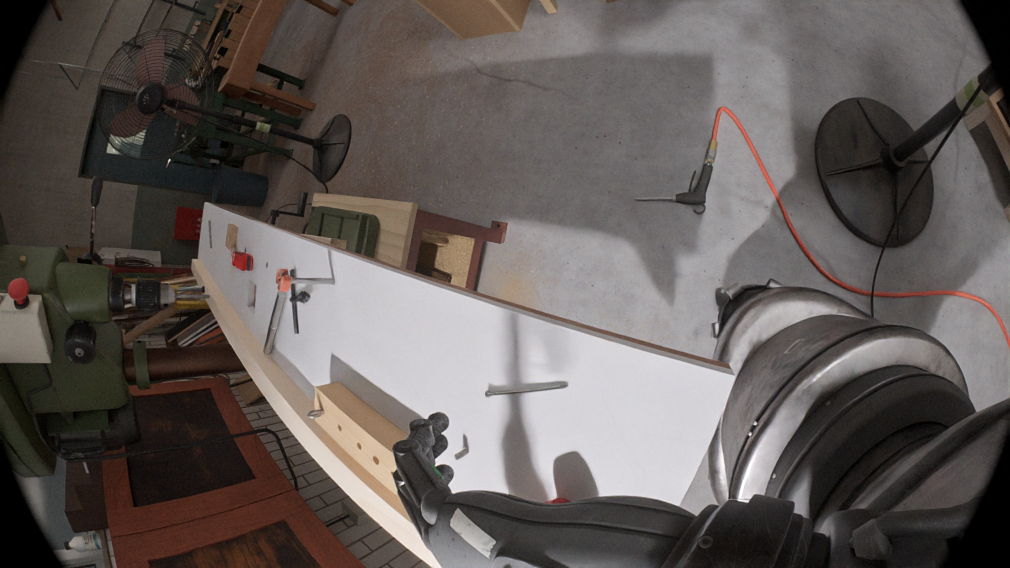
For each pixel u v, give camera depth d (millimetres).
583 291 915
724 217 723
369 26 1621
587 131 921
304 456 1172
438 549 84
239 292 624
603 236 891
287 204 1934
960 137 280
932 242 384
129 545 210
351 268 365
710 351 728
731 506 56
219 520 411
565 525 70
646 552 57
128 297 337
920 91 353
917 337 183
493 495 88
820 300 415
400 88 1381
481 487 262
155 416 579
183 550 291
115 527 217
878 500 80
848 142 505
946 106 177
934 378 133
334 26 1912
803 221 611
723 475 476
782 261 641
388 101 1419
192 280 1788
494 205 1078
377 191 1403
